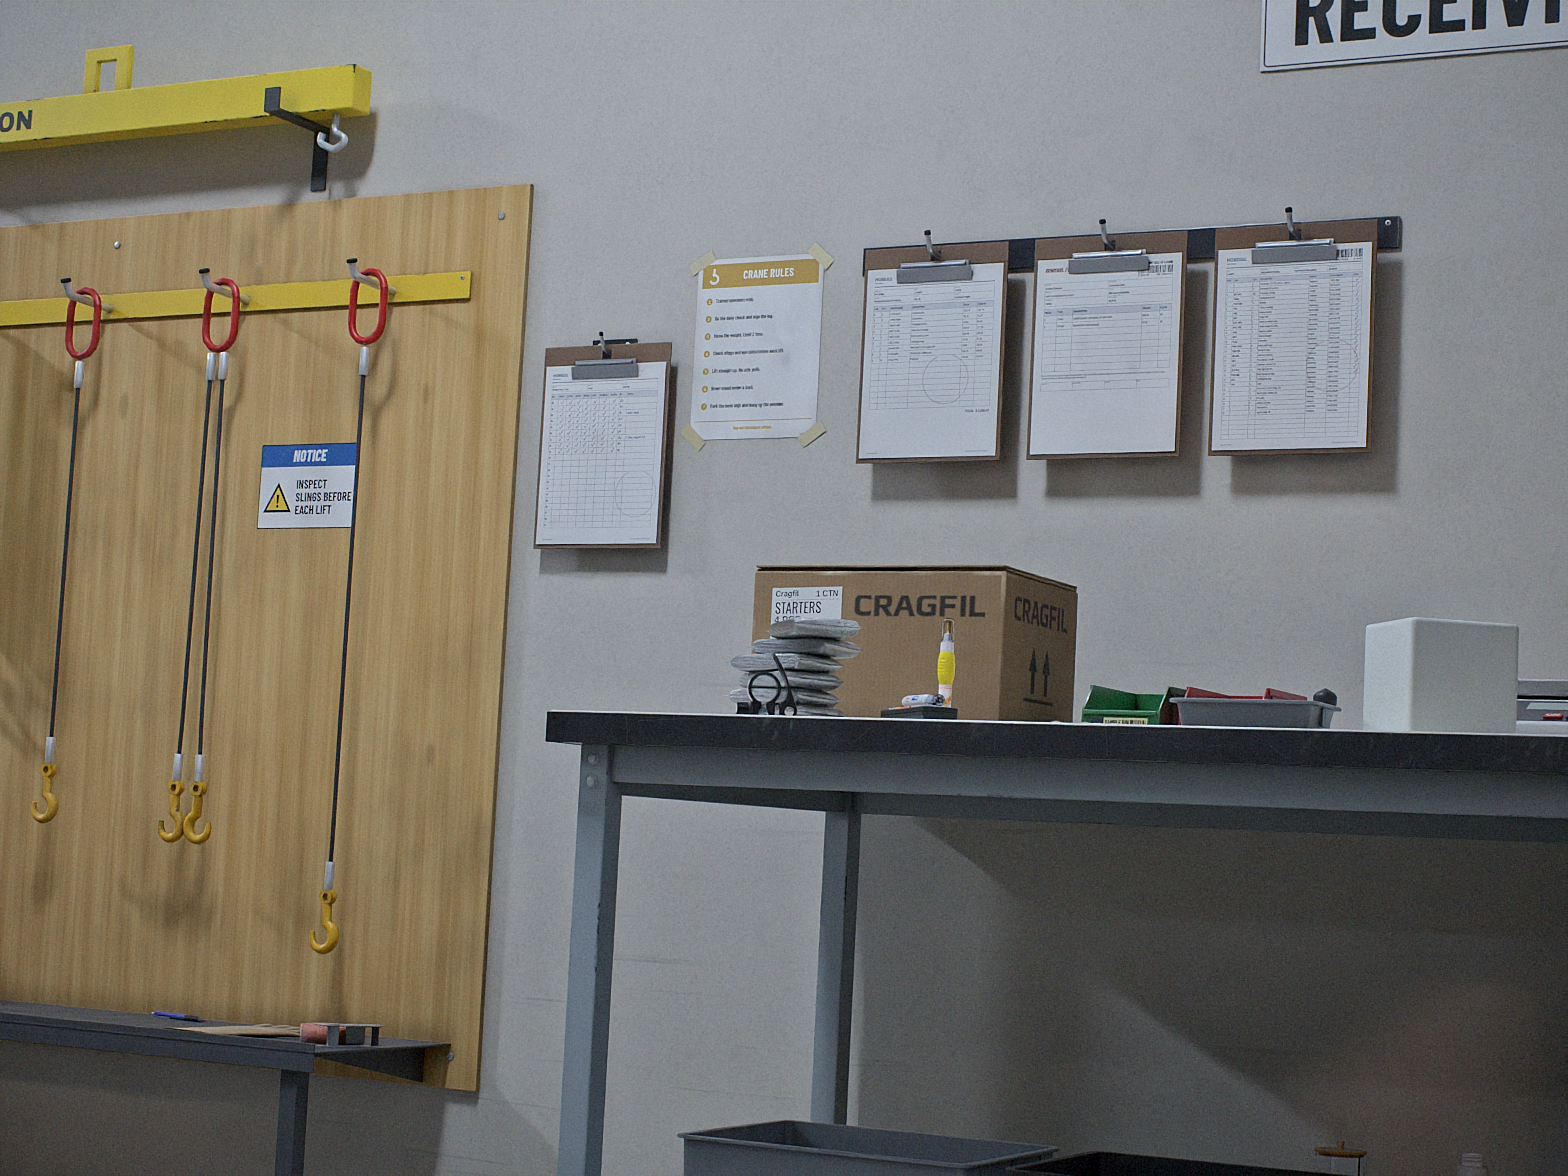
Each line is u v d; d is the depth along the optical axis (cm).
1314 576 374.4
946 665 339.9
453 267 445.0
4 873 475.4
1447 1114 358.3
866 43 415.5
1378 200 375.9
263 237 463.9
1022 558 394.7
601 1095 331.8
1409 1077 361.1
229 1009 449.8
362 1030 413.7
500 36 447.1
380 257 452.0
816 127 418.0
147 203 478.2
